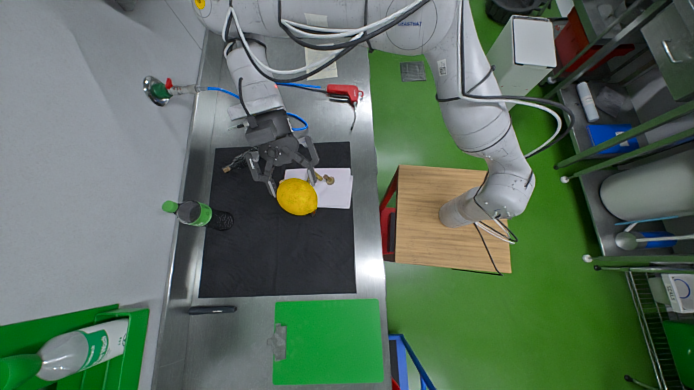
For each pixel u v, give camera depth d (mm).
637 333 1404
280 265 720
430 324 1456
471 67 319
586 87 1542
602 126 1508
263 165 808
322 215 756
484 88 324
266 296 699
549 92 1693
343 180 721
